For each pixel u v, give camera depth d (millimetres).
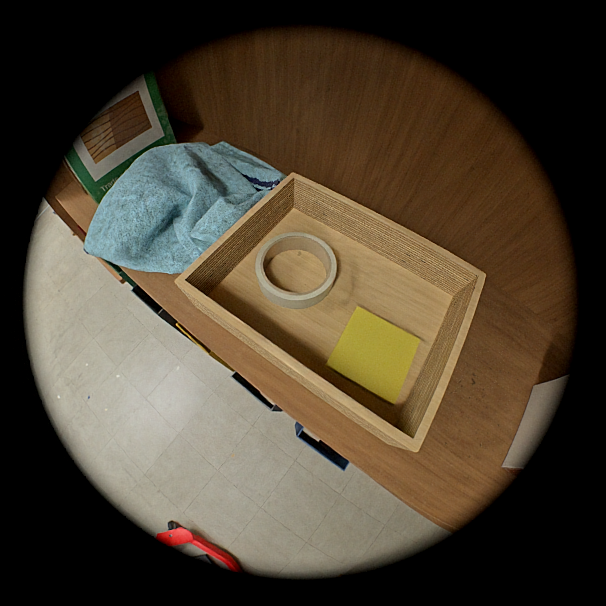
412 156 261
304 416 236
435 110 209
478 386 252
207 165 332
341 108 266
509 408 241
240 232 266
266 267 298
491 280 311
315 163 354
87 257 1765
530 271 263
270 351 203
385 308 281
